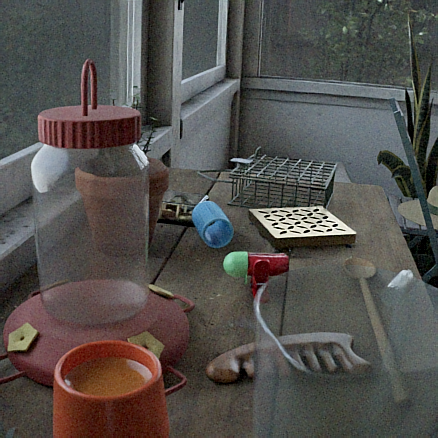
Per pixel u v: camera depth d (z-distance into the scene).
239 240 0.654
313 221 0.671
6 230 0.571
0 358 0.390
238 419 0.355
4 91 0.661
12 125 0.692
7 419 0.340
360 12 3.672
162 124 1.175
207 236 0.653
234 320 0.478
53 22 0.770
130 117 0.360
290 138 2.430
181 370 0.405
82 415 0.276
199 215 0.646
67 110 0.380
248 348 0.416
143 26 1.074
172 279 0.549
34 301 0.428
